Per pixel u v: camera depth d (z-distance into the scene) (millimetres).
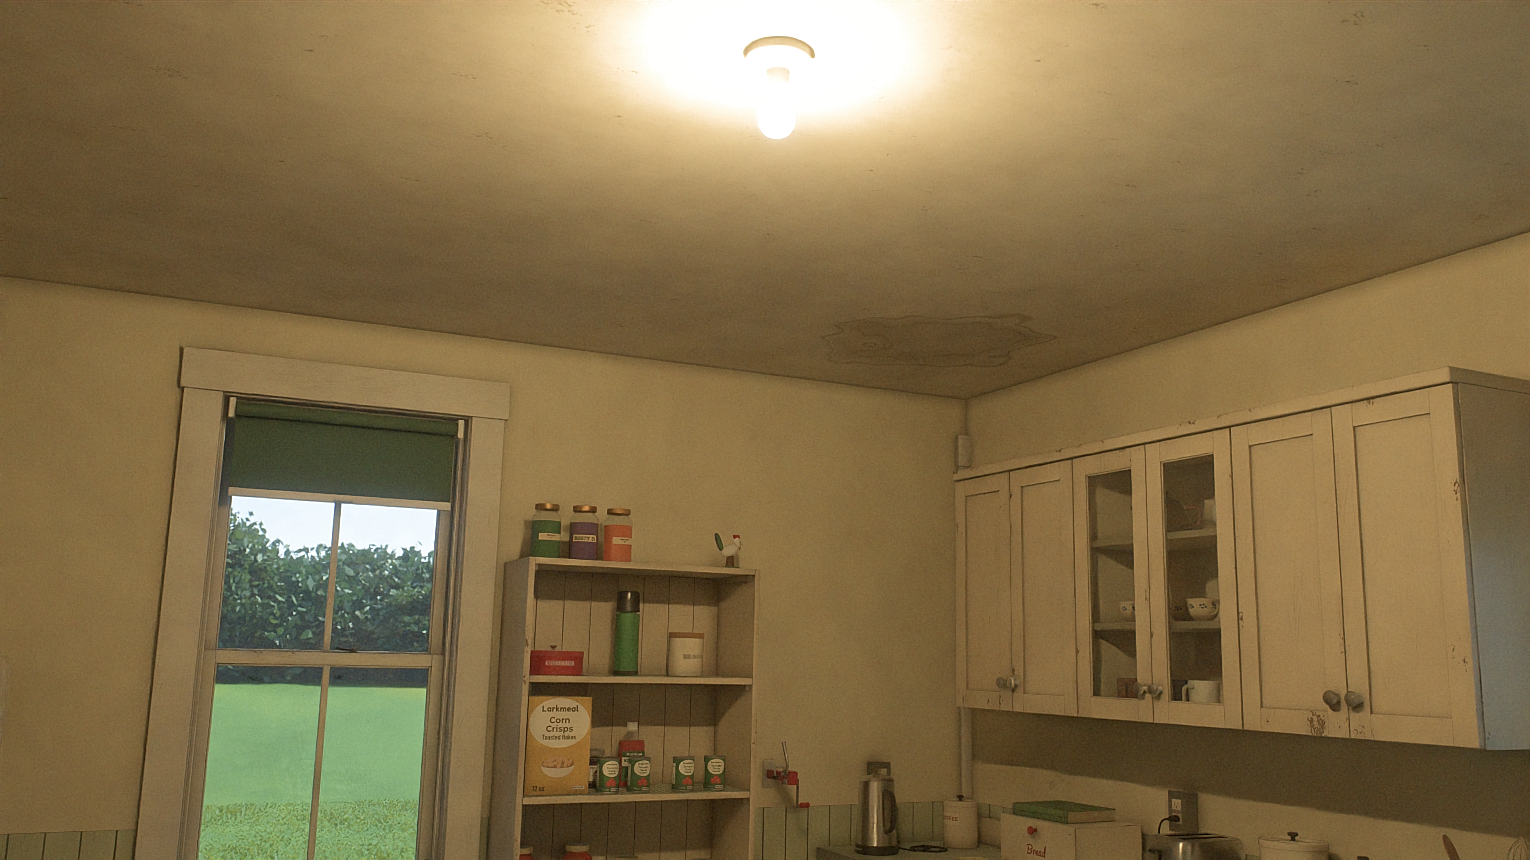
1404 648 2703
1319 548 2918
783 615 4377
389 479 3889
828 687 4412
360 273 3385
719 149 2501
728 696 4118
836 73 2164
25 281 3509
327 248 3178
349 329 3876
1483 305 2951
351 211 2904
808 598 4430
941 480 4750
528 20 2006
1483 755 2846
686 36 2046
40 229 3081
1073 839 3632
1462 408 2653
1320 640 2900
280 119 2405
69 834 3360
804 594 4425
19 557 3404
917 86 2207
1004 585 3994
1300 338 3427
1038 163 2536
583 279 3395
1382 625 2757
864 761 4430
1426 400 2704
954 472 4291
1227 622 3147
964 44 2052
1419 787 2980
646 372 4288
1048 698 3746
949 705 4617
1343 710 2817
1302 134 2370
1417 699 2664
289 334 3797
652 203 2809
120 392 3572
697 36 2045
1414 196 2667
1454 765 2906
